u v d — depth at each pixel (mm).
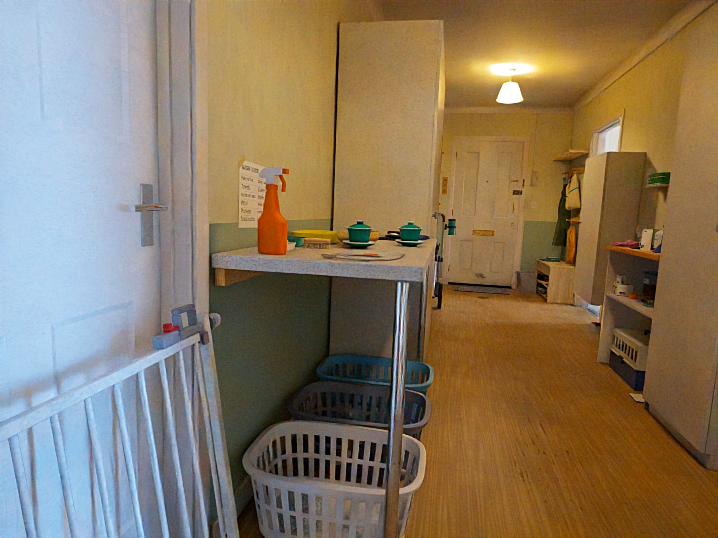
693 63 2207
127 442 878
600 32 3626
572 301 5553
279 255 1269
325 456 1686
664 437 2226
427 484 1761
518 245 6454
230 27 1297
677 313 2205
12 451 660
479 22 3531
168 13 1092
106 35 958
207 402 1277
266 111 1582
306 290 2175
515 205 6410
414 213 2448
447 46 4067
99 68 945
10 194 765
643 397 2510
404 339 1184
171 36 1109
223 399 1401
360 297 2559
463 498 1684
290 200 1878
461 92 5588
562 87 5196
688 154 2199
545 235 6385
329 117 2380
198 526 1275
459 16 3439
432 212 2559
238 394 1505
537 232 6399
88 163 925
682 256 2193
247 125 1444
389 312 2539
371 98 2417
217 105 1254
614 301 3288
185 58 1109
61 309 883
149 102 1097
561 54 4149
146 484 1181
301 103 1935
